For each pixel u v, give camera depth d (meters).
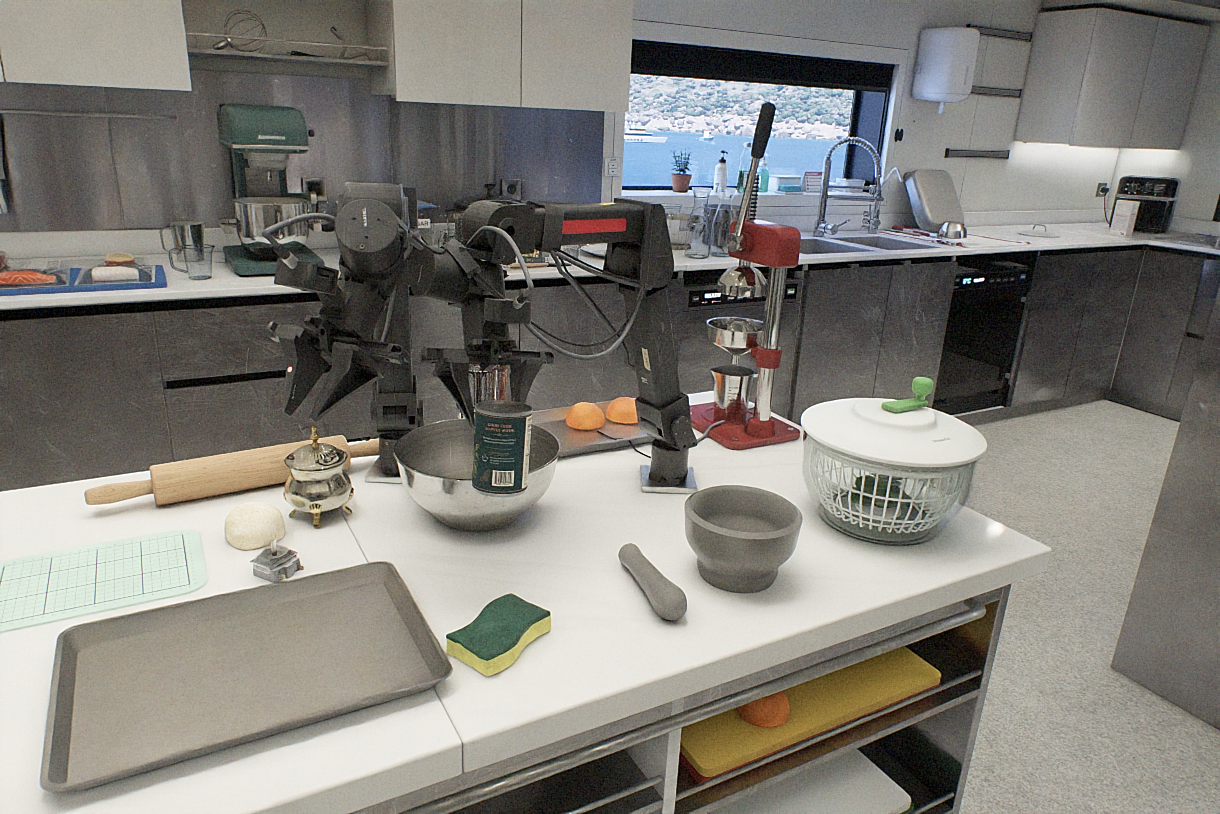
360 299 0.862
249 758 0.753
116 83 2.320
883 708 1.184
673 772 0.992
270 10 2.738
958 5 4.171
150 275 2.365
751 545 1.002
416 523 1.194
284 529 1.139
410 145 3.083
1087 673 2.315
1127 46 4.354
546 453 1.260
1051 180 4.939
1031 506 3.346
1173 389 4.415
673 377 1.267
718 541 1.013
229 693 0.833
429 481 1.099
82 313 2.195
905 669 1.275
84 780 0.693
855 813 1.309
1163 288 4.397
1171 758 2.009
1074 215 5.124
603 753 0.872
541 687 0.863
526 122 3.271
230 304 2.364
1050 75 4.437
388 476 1.317
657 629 0.970
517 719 0.816
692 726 1.135
